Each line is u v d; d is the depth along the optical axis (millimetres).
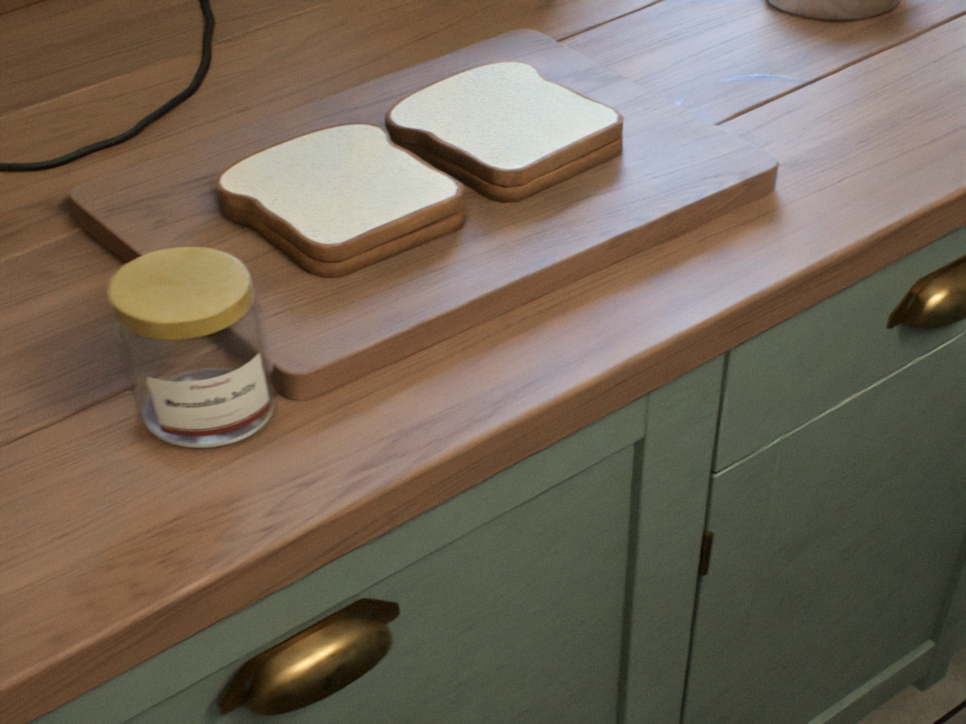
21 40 1166
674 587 1134
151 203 967
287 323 878
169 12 1193
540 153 956
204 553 781
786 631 1349
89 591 764
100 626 747
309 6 1196
